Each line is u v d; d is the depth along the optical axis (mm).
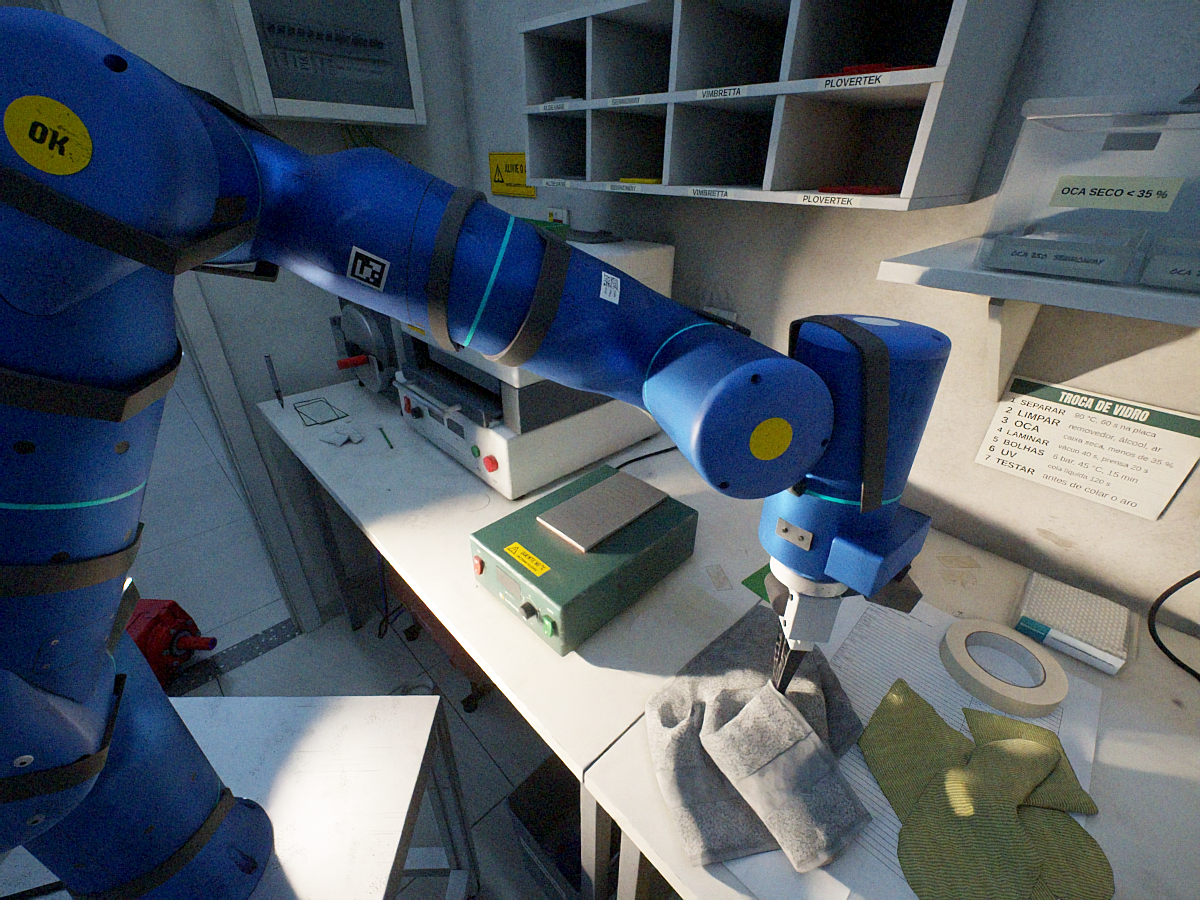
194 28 986
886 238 771
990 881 428
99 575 317
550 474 926
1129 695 592
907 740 531
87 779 344
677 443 368
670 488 954
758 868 439
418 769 683
